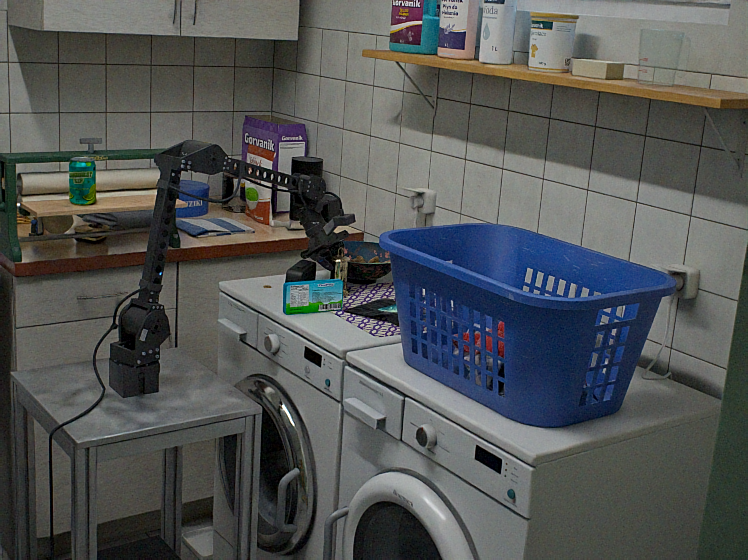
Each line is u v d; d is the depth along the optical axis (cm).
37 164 319.1
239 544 234.8
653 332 233.1
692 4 230.3
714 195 216.3
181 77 339.3
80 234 277.1
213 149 231.1
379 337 239.3
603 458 193.4
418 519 205.7
